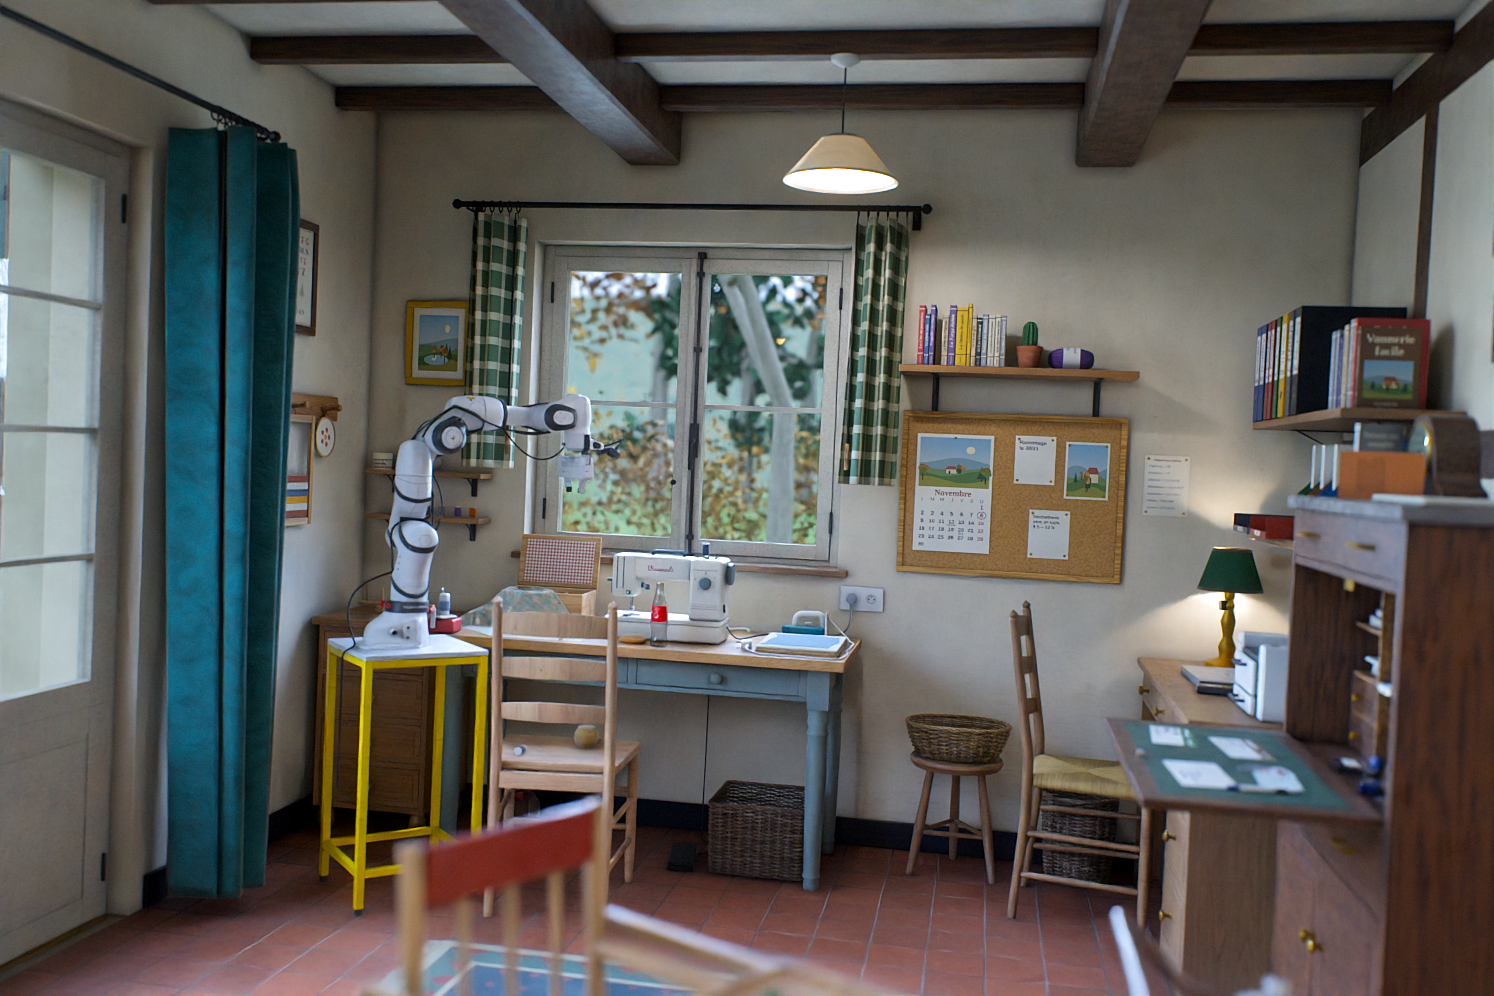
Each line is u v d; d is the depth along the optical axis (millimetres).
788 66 4348
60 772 3670
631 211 5019
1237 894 3529
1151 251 4690
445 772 4573
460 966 1601
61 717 3660
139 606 3873
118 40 3667
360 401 5153
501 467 5049
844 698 4914
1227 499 4662
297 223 4075
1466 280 3465
